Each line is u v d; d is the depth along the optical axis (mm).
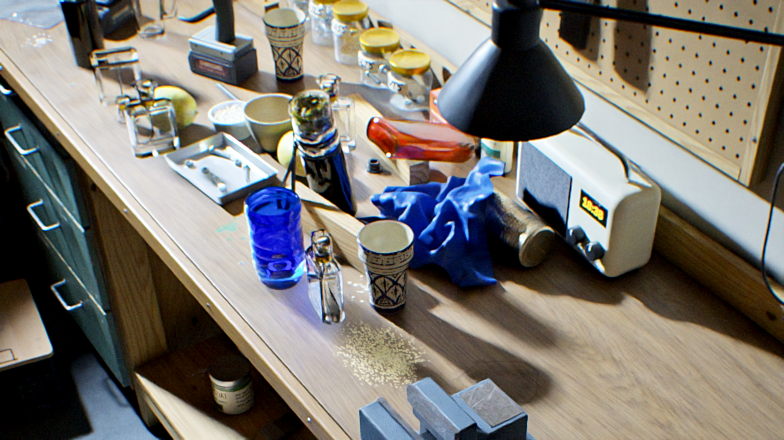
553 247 1763
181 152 1935
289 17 2101
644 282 1699
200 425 2485
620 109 1714
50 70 2177
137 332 2562
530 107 1184
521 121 1185
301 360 1580
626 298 1672
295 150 1726
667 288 1688
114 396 2841
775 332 1600
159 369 2616
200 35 2124
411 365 1571
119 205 1896
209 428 2479
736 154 1516
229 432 2470
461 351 1591
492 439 1360
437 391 1344
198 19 2320
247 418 2500
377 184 1891
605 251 1651
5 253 3262
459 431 1299
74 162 2269
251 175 1905
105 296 2505
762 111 1441
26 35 2281
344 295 1682
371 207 1843
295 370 1565
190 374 2603
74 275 2639
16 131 2463
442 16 2012
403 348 1596
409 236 1598
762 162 1499
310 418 1516
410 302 1669
